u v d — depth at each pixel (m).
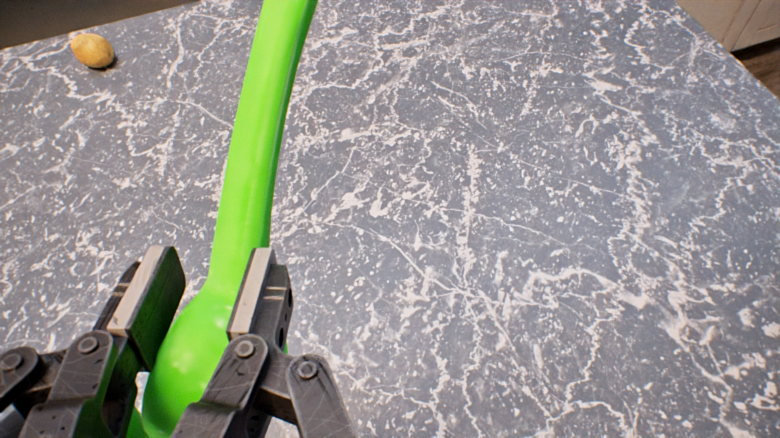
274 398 0.149
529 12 0.783
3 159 0.680
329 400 0.140
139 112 0.713
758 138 0.637
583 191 0.609
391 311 0.542
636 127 0.656
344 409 0.138
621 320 0.525
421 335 0.527
